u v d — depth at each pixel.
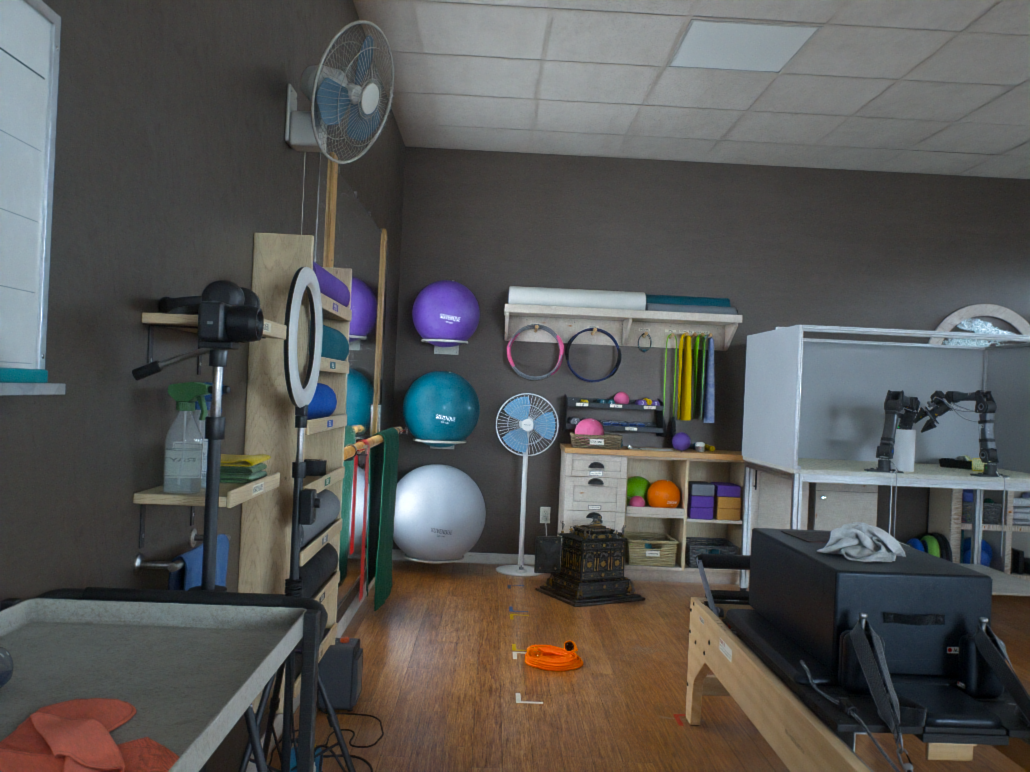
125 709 0.924
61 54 1.378
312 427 2.574
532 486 6.266
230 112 2.239
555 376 6.272
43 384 1.221
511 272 6.265
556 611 4.967
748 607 3.309
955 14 3.789
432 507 5.587
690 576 5.908
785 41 4.146
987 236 6.361
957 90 4.688
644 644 4.384
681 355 6.167
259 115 2.504
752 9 3.830
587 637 4.465
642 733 3.224
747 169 6.313
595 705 3.493
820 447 5.780
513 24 4.096
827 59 4.345
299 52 2.951
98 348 1.553
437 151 6.252
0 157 1.207
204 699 0.975
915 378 5.798
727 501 5.888
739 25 3.993
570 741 3.120
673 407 6.215
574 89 4.935
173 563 1.753
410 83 4.959
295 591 2.316
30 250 1.295
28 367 1.304
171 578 1.799
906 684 2.276
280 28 2.692
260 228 2.568
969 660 2.257
